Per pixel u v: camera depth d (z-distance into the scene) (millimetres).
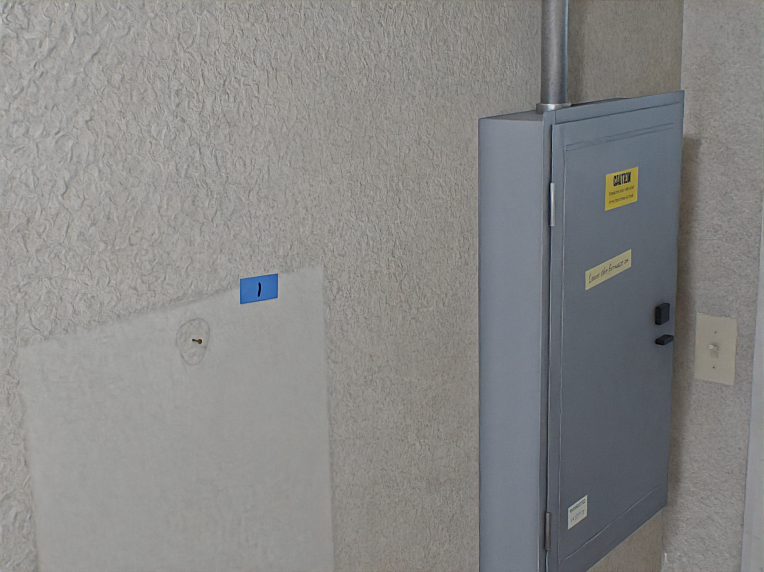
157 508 965
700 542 1860
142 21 883
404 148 1179
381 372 1199
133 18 876
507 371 1329
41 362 850
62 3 822
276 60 1009
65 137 840
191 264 959
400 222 1191
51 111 827
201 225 962
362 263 1148
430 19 1185
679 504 1871
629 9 1549
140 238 910
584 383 1371
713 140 1704
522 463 1343
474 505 1392
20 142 810
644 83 1618
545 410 1306
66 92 835
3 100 794
